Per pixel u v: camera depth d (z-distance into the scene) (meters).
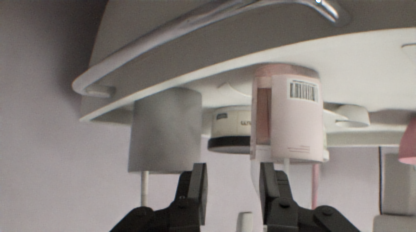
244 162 0.605
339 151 0.898
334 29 0.126
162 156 0.287
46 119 0.326
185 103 0.288
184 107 0.288
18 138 0.304
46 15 0.269
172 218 0.143
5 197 0.305
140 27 0.233
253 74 0.249
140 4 0.235
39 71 0.298
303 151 0.225
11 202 0.312
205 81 0.269
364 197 1.079
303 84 0.217
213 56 0.176
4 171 0.299
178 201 0.150
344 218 0.145
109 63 0.176
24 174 0.320
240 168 0.599
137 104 0.290
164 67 0.206
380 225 0.653
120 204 0.429
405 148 0.342
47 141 0.334
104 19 0.284
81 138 0.368
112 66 0.179
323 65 0.217
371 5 0.110
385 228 0.647
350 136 0.487
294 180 0.737
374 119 0.384
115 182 0.418
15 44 0.257
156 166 0.288
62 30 0.298
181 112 0.287
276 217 0.145
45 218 0.349
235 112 0.358
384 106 0.316
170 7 0.206
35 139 0.321
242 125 0.358
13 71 0.271
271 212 0.147
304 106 0.220
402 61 0.185
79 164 0.374
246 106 0.356
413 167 0.652
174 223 0.141
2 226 0.307
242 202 0.615
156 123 0.283
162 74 0.208
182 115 0.288
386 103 0.303
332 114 0.306
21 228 0.326
